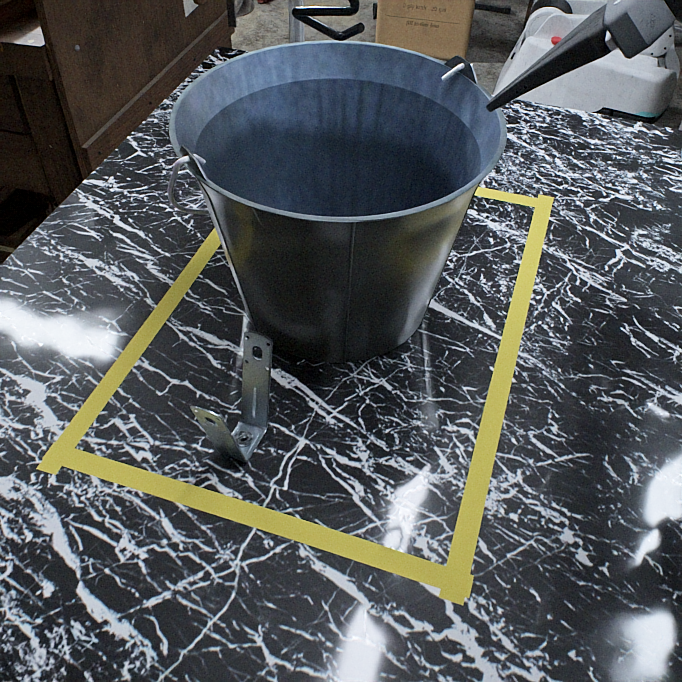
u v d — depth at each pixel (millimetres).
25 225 1995
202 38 1767
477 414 735
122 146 1055
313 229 588
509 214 967
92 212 947
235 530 640
